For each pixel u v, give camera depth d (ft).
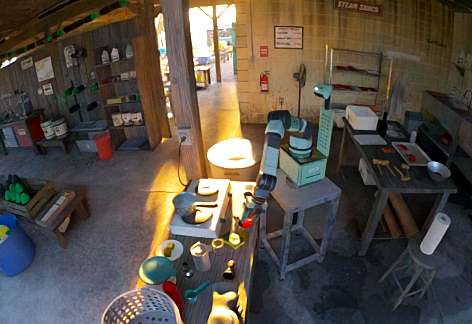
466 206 7.692
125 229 8.037
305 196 5.109
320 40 12.173
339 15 11.211
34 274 5.943
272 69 13.499
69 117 14.061
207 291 3.432
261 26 12.242
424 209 7.968
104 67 11.297
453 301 4.581
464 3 7.153
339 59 12.563
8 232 5.758
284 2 11.320
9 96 13.121
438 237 3.985
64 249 7.062
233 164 7.032
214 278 3.634
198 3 21.448
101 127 12.790
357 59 12.358
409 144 6.885
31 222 6.665
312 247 7.151
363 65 12.471
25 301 4.981
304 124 4.623
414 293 4.726
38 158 13.331
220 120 16.119
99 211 8.845
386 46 11.571
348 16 11.131
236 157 7.344
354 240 7.204
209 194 4.992
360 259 6.554
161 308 3.026
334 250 6.965
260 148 7.760
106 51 10.594
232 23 25.589
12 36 11.249
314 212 8.456
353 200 7.854
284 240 5.351
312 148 5.213
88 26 23.299
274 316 5.359
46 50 11.511
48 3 7.773
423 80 12.063
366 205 7.586
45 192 7.476
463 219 7.129
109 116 12.339
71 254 6.907
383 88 12.945
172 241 4.250
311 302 5.594
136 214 8.707
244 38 12.733
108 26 10.666
